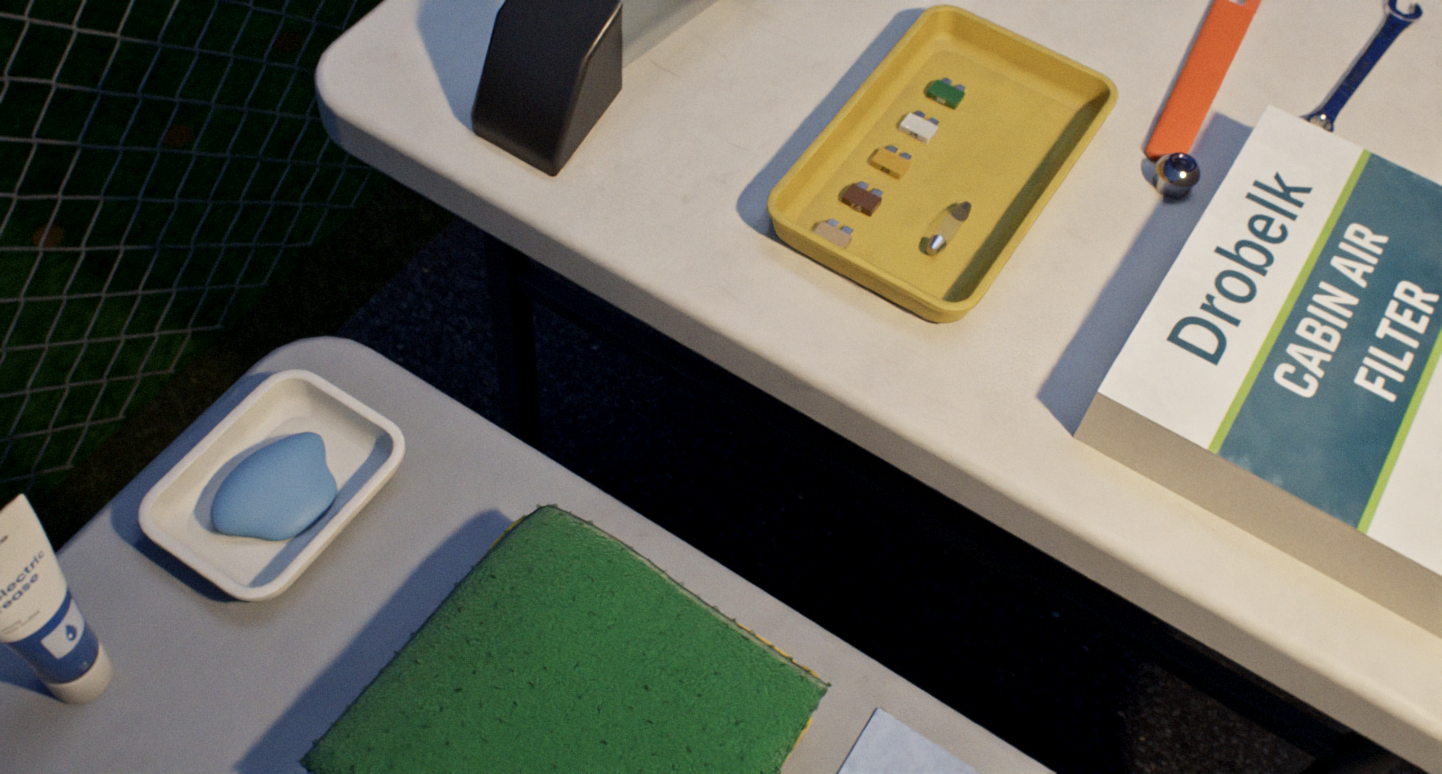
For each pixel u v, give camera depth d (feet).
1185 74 2.764
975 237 2.503
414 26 2.731
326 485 2.113
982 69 2.748
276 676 1.978
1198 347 2.239
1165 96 2.756
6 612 1.716
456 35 2.725
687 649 1.891
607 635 1.883
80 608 2.016
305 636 2.014
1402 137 2.735
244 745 1.920
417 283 5.396
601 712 1.829
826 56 2.760
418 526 2.124
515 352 3.774
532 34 2.435
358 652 2.006
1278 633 2.122
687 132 2.621
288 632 2.016
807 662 2.040
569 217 2.486
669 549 2.128
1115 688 4.643
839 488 5.003
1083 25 2.857
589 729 1.815
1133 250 2.527
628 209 2.505
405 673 1.843
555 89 2.448
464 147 2.563
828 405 2.356
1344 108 2.770
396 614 2.042
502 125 2.521
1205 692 3.061
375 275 5.417
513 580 1.917
